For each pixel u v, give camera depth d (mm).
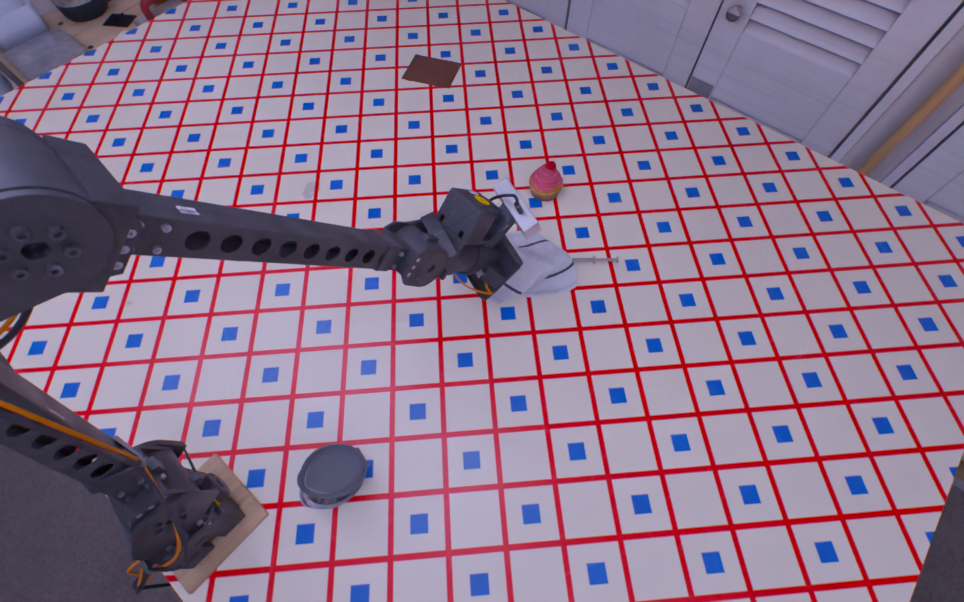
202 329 794
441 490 673
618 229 889
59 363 766
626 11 1253
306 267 851
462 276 841
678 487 674
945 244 871
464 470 686
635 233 885
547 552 636
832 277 838
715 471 684
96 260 271
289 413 726
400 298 821
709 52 1186
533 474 683
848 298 818
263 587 618
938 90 905
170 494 490
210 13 1218
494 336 786
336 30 1182
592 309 809
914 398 734
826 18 991
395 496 670
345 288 831
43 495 1520
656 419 720
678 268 848
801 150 984
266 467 689
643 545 640
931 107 928
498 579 621
